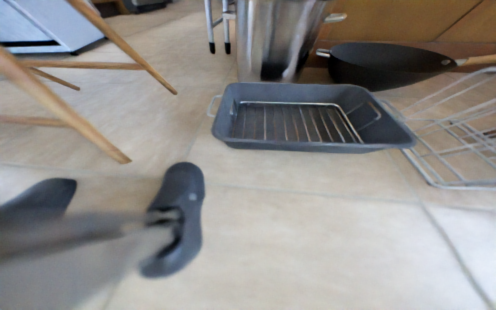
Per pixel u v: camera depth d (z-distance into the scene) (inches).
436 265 5.50
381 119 8.41
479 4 11.64
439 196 7.27
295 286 5.14
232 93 11.23
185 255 4.62
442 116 11.62
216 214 6.77
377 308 4.78
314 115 11.69
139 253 3.00
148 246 3.30
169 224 4.60
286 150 8.67
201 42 26.94
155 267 3.99
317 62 17.66
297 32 9.10
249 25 9.28
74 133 10.54
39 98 4.59
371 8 12.58
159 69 18.44
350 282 5.20
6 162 8.84
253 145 7.93
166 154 9.18
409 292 5.03
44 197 6.50
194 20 43.58
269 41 9.66
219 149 9.43
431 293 5.01
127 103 13.17
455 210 6.82
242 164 8.64
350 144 6.57
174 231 4.89
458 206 6.94
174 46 25.29
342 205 7.01
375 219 6.58
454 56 15.50
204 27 36.36
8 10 15.76
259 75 12.51
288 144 7.37
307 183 7.79
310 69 18.15
